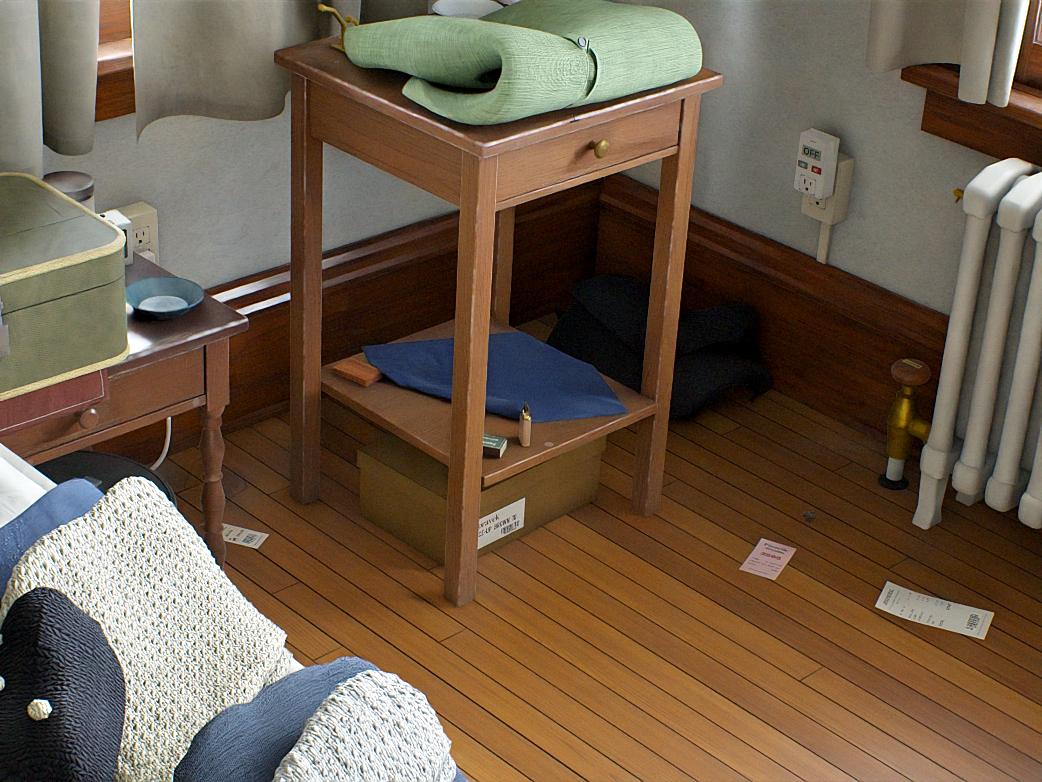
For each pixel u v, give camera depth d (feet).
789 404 12.430
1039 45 10.739
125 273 9.733
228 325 9.336
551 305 13.334
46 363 8.660
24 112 9.281
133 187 10.751
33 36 9.167
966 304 10.642
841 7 11.476
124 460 10.441
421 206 12.281
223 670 6.145
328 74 9.775
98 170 10.555
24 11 9.084
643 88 9.636
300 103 10.082
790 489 11.553
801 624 10.396
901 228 11.623
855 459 11.889
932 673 10.085
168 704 5.991
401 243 12.209
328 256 11.873
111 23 10.391
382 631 10.147
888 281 11.804
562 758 9.355
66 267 8.539
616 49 9.429
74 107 9.658
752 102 12.156
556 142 9.568
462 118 9.197
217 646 6.246
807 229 12.134
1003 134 10.870
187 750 5.836
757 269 12.411
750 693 9.863
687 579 10.698
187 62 10.192
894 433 11.466
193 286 9.490
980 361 10.674
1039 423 10.775
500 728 9.524
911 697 9.904
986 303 10.790
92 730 5.677
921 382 11.274
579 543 10.945
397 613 10.289
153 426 11.386
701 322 12.208
